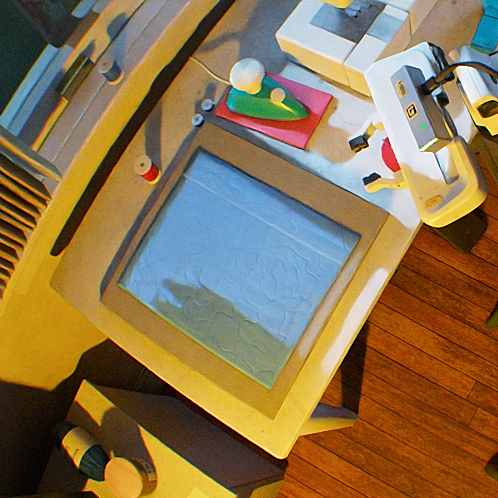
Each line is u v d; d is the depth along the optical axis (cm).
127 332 88.0
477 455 153.4
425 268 166.9
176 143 96.3
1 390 91.5
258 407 83.5
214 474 112.5
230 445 145.5
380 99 69.1
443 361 160.2
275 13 102.7
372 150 94.8
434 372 159.4
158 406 136.7
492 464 147.1
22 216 73.2
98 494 104.0
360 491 151.4
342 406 157.5
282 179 92.6
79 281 90.4
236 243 89.9
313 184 92.2
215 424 156.6
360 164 94.3
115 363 132.5
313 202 91.5
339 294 87.7
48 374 106.6
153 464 106.1
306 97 96.8
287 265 88.8
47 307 99.4
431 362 160.2
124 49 90.7
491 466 143.9
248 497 119.7
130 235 92.3
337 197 91.6
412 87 61.9
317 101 96.6
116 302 88.0
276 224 90.2
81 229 92.8
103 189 94.6
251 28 102.0
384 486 151.7
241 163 93.5
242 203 91.3
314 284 88.0
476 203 67.1
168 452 106.8
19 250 75.5
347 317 88.1
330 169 94.2
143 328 86.8
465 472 152.2
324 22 92.6
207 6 102.4
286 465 153.5
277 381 84.5
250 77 88.1
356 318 88.0
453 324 162.7
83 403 109.3
